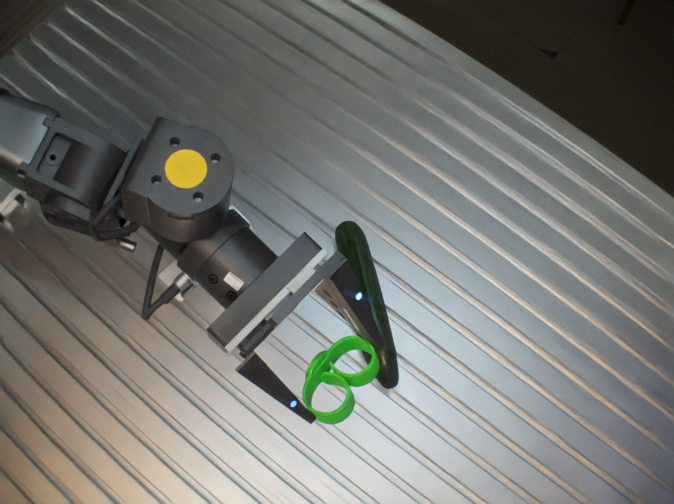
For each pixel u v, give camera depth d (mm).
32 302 778
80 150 466
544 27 1969
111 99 889
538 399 739
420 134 853
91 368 751
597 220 814
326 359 548
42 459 714
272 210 818
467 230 822
